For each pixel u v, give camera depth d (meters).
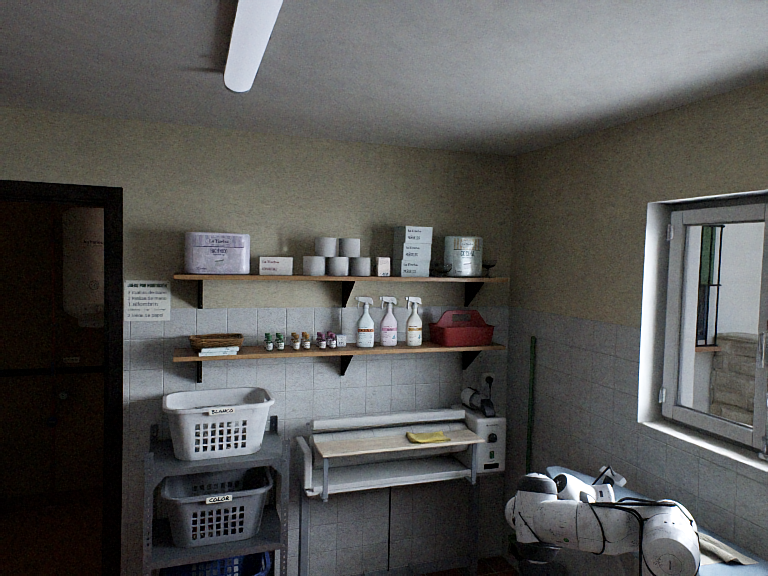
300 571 2.897
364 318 2.982
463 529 3.443
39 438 4.106
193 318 2.867
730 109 2.076
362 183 3.114
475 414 3.098
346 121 2.636
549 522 1.387
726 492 2.085
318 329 3.079
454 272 3.130
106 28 1.627
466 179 3.317
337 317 3.110
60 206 4.062
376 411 3.217
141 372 2.803
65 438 4.159
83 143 2.668
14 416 4.049
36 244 4.028
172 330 2.838
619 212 2.587
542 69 1.865
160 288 2.805
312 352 2.809
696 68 1.846
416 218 3.231
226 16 1.513
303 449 2.809
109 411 2.755
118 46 1.764
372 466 3.105
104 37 1.695
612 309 2.624
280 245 2.987
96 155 2.688
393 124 2.673
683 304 2.394
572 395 2.891
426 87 2.085
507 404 3.479
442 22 1.513
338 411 3.143
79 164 2.667
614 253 2.615
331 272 2.914
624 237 2.556
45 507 4.096
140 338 2.792
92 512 4.022
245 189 2.913
